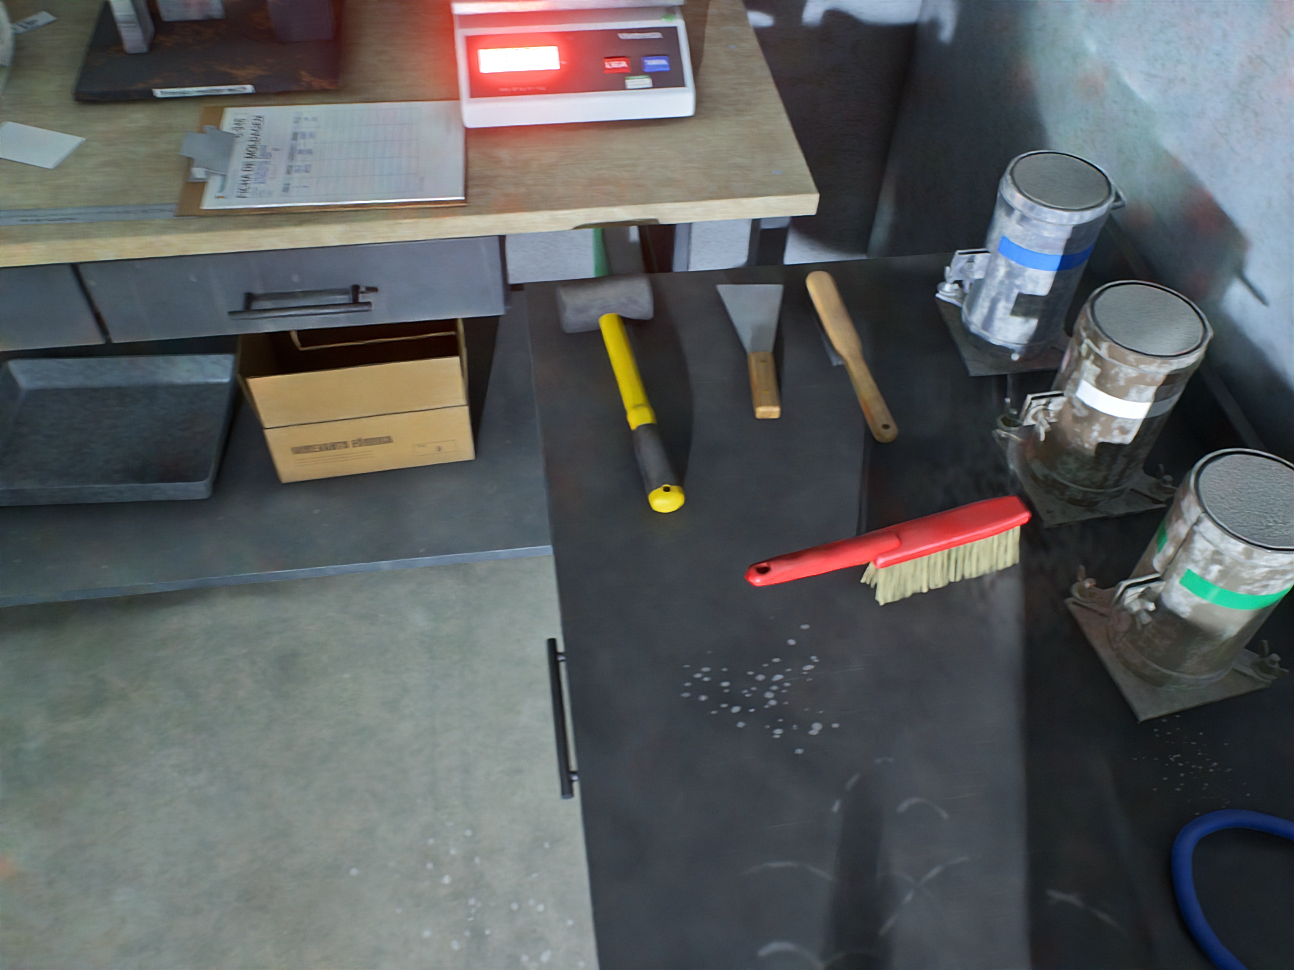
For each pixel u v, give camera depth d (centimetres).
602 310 125.3
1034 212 112.9
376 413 185.8
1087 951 85.7
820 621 104.3
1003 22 166.2
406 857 170.9
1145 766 95.7
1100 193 113.6
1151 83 130.7
